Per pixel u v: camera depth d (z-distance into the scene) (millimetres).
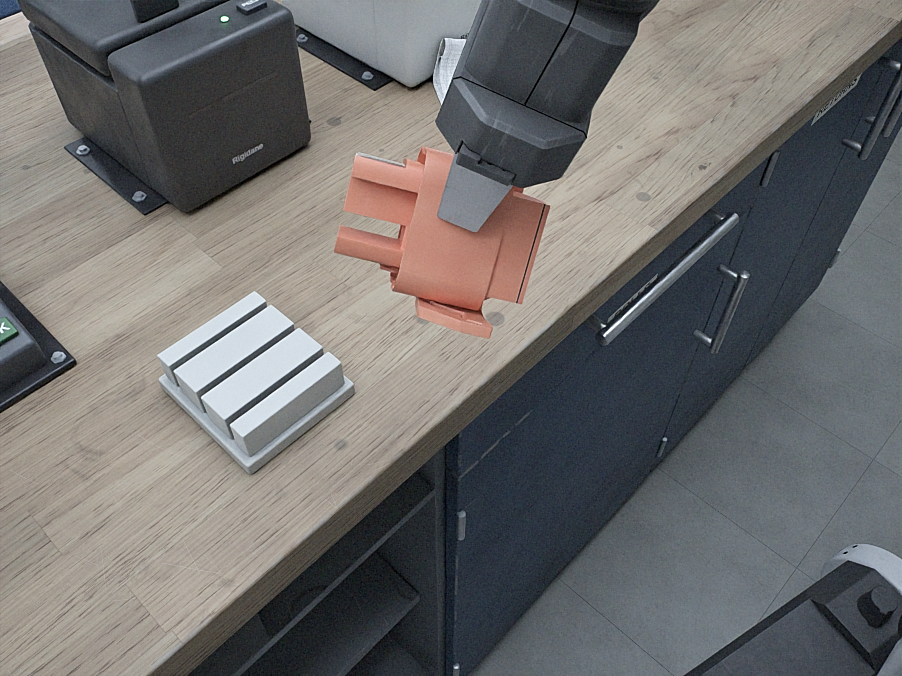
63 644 442
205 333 538
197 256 636
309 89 784
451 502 768
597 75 285
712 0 898
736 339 1357
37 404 544
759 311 1374
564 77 287
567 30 273
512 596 1152
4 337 533
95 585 463
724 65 814
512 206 383
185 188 642
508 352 575
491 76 294
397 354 573
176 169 626
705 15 877
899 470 1545
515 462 818
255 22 613
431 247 382
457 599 940
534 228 386
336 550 708
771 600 1380
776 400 1649
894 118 1135
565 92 292
